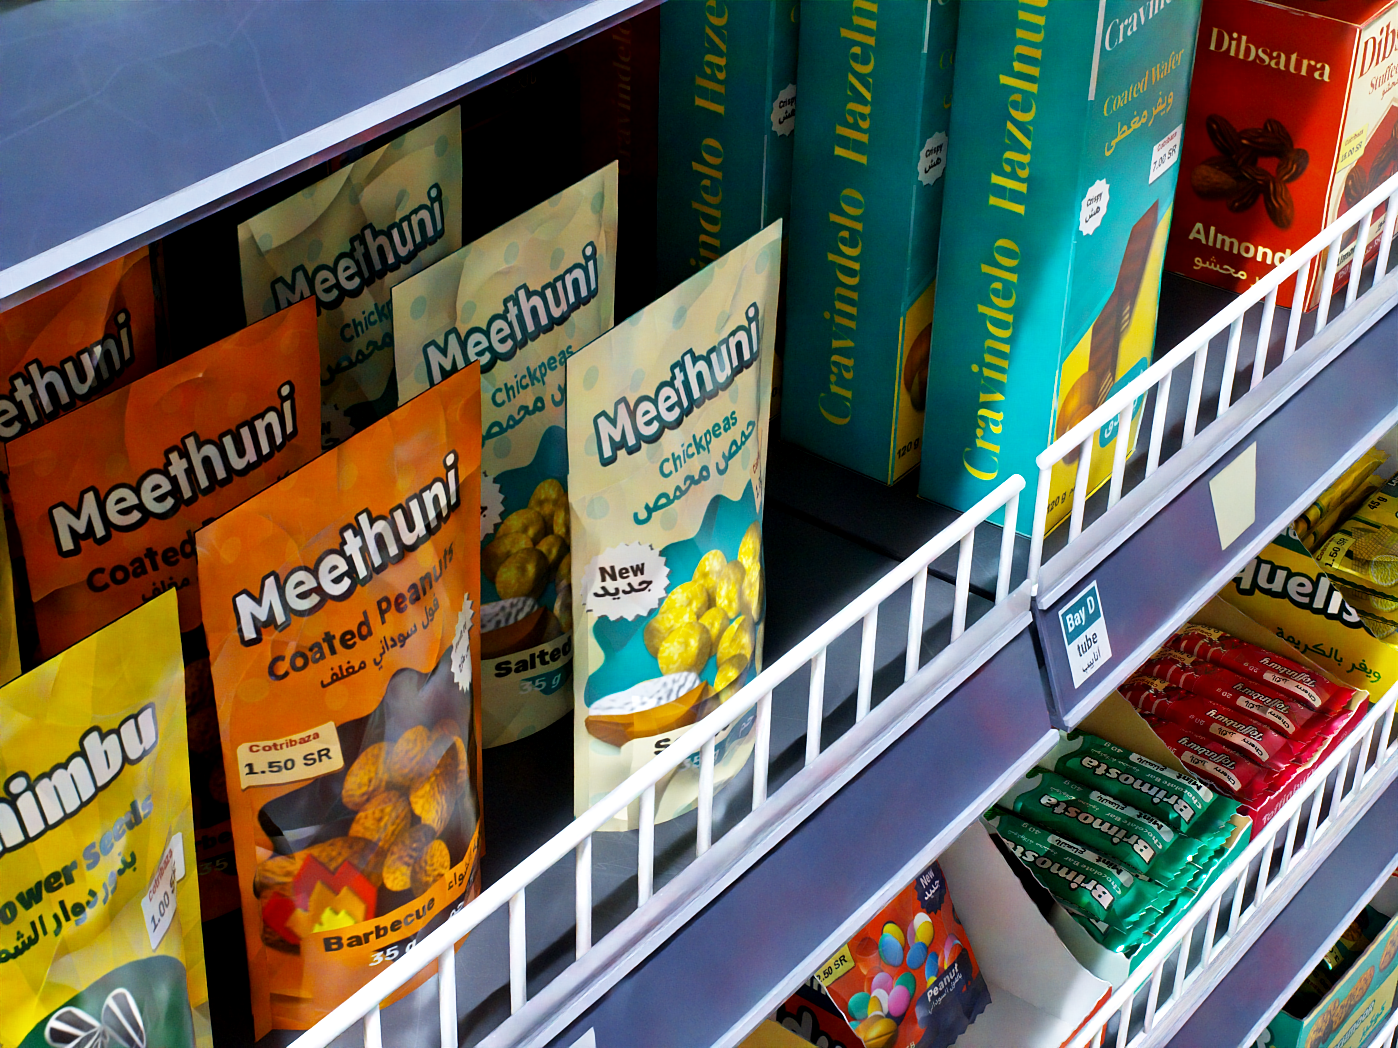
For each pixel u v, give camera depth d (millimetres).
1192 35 747
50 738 487
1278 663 1188
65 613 575
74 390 621
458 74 427
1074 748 1104
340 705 562
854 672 725
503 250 638
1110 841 1054
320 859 576
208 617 529
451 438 579
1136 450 829
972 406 773
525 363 652
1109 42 699
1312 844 1111
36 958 490
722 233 804
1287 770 1149
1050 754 1101
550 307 658
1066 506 792
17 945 486
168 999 524
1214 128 895
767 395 667
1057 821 1066
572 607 620
